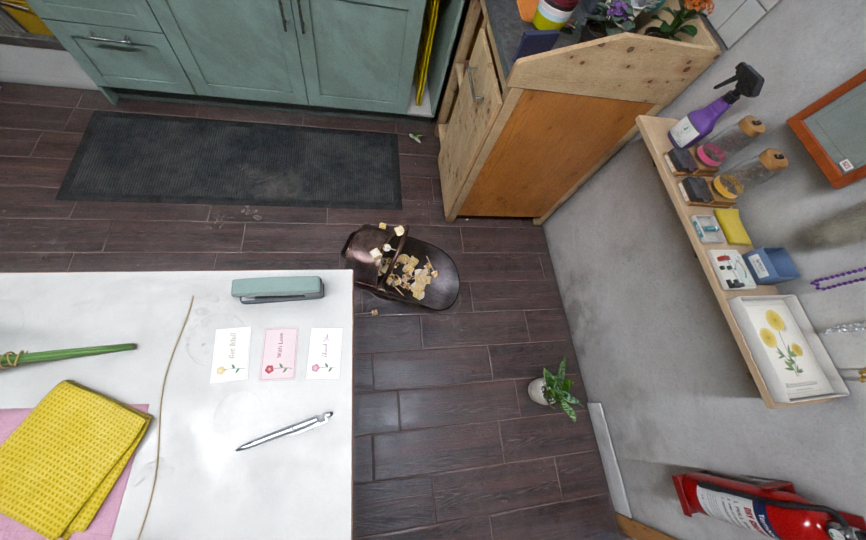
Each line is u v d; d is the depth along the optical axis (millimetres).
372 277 1254
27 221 1379
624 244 1316
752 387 889
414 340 1488
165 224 1485
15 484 426
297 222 1614
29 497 423
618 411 1349
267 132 1794
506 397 1463
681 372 1085
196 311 562
